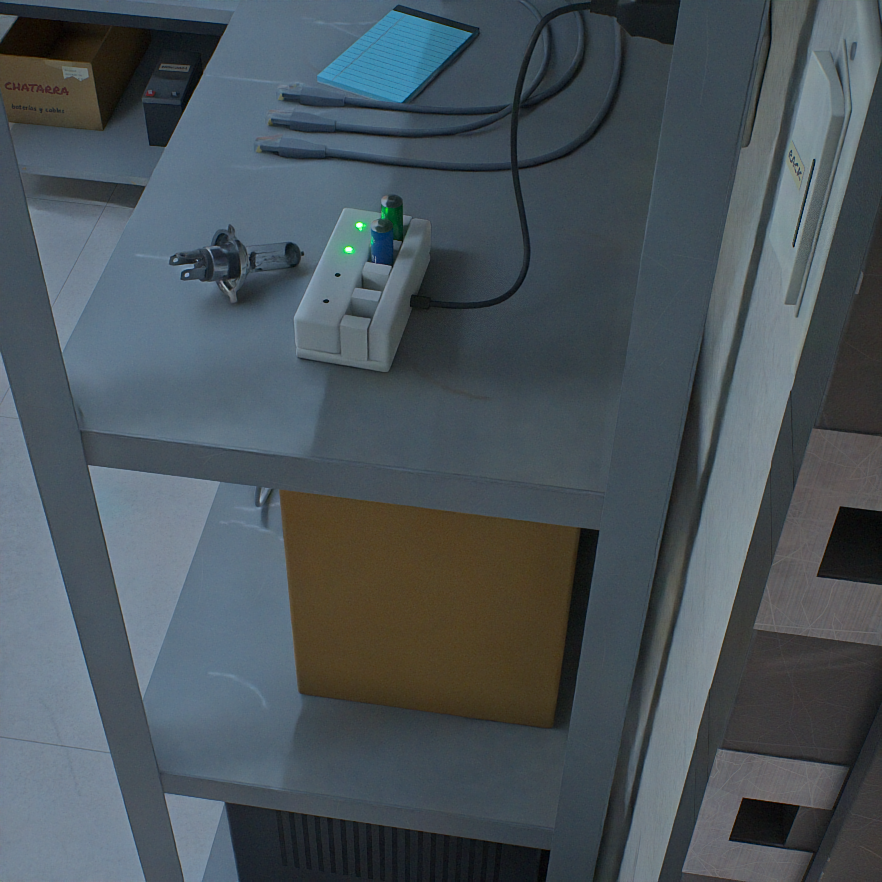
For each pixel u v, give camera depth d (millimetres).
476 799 1092
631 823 1050
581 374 872
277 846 1344
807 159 466
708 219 656
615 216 986
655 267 680
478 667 1089
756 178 735
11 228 724
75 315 2236
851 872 519
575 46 1144
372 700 1144
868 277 345
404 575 1022
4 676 1759
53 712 1724
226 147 1035
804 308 472
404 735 1131
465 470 814
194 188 999
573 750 988
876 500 398
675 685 838
